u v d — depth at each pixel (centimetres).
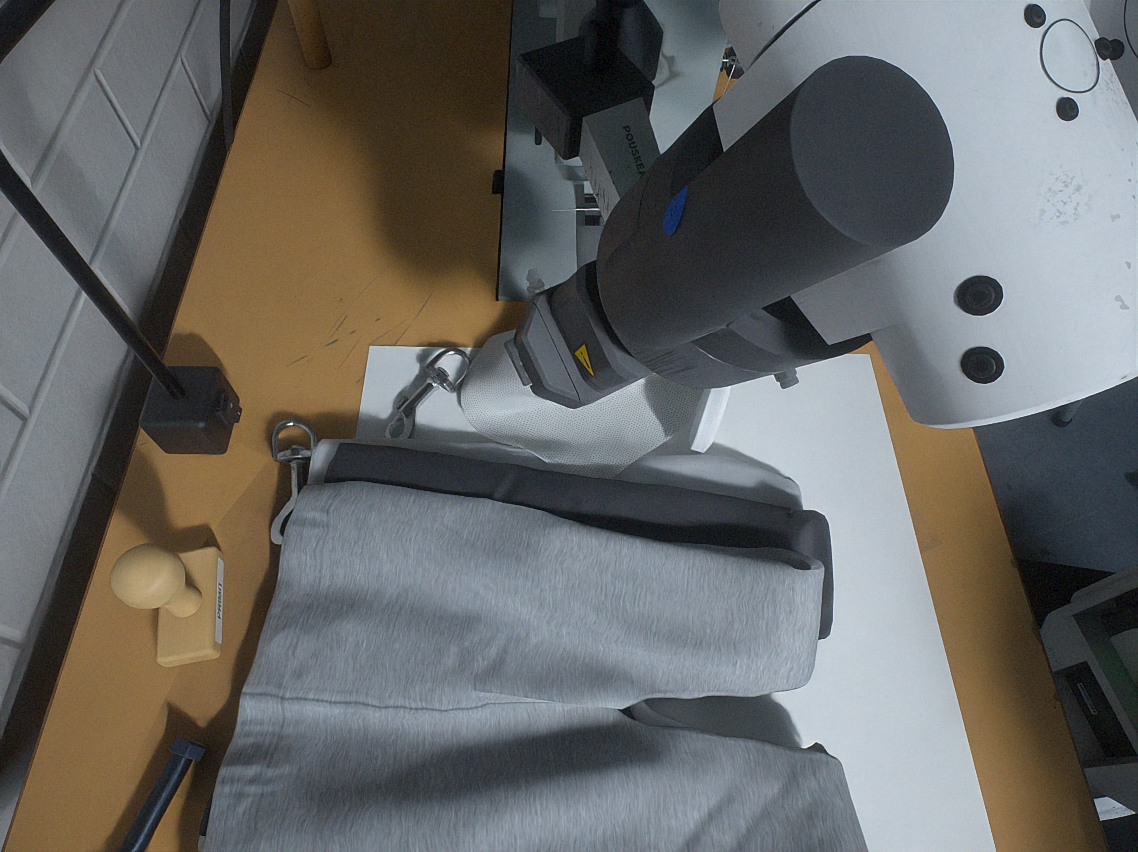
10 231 46.4
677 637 39.1
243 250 54.9
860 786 38.2
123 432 59.2
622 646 39.3
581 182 59.5
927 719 39.9
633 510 42.7
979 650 42.0
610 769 35.7
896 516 45.8
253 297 52.7
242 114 62.3
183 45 68.2
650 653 39.1
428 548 40.2
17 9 24.1
